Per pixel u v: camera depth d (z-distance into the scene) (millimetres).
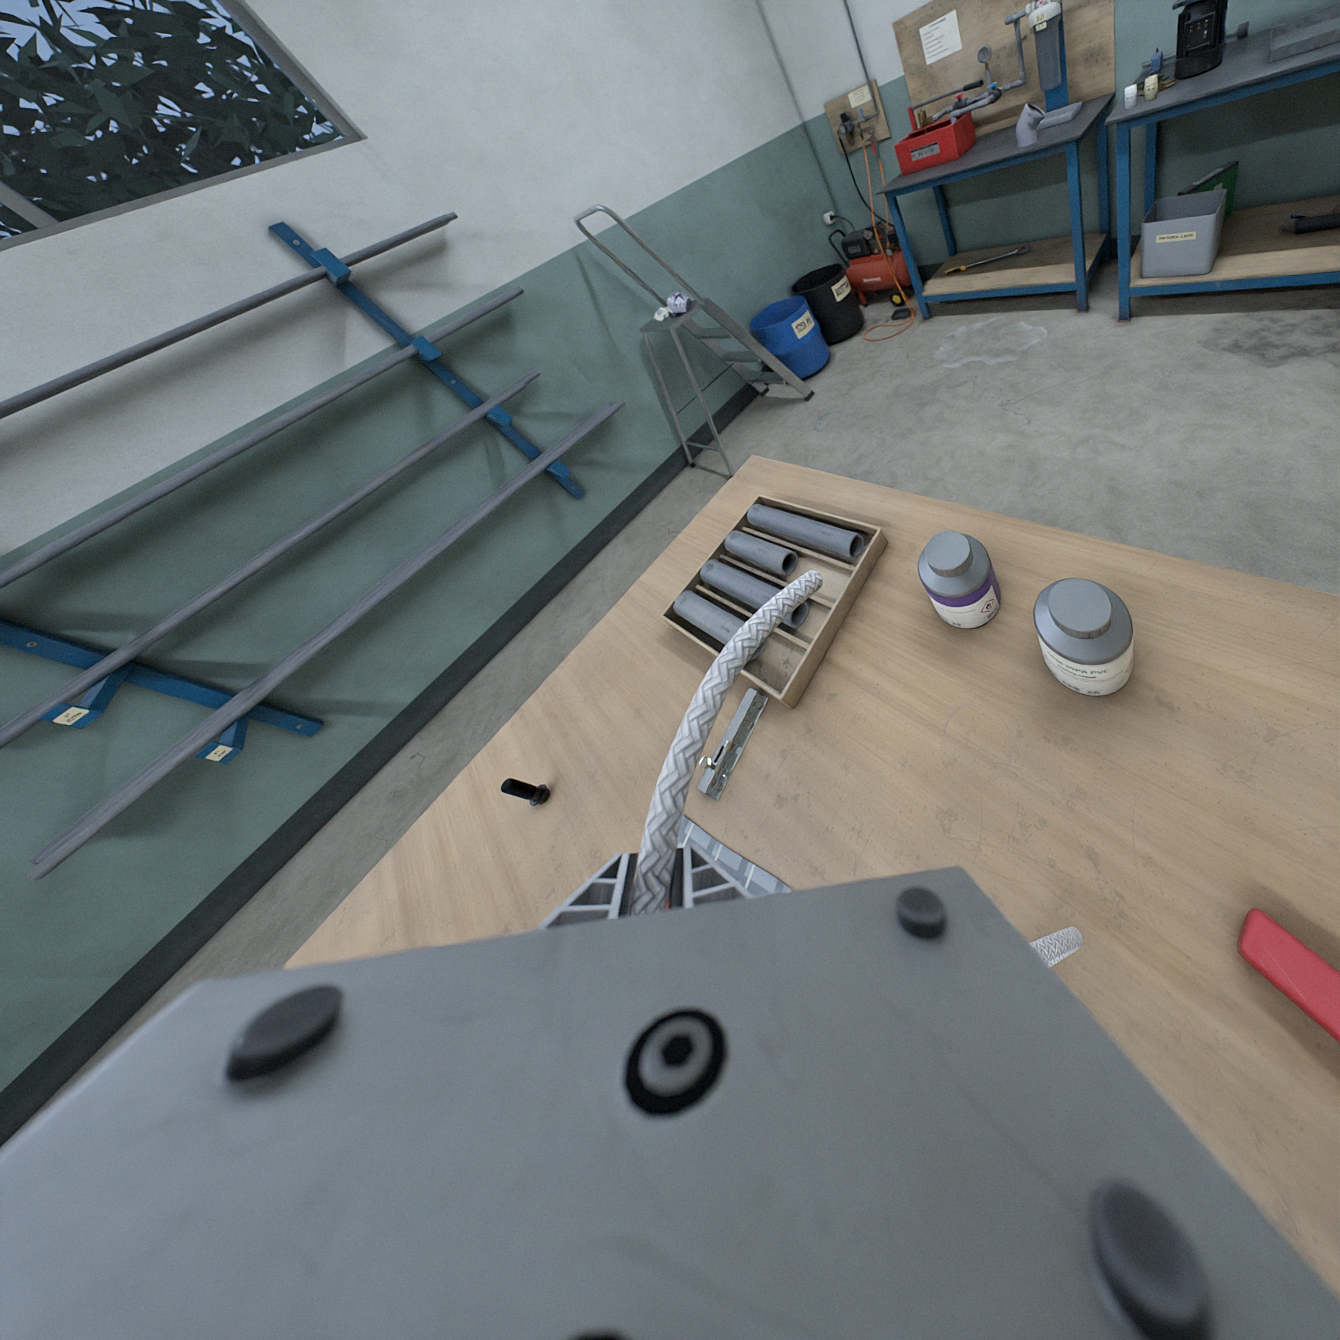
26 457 1136
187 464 1316
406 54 1550
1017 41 1993
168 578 1315
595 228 2065
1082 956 279
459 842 493
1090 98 2068
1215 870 284
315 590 1538
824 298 2805
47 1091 1265
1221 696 345
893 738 408
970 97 2320
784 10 2516
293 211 1407
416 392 1672
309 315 1456
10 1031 1212
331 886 1430
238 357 1361
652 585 688
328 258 1287
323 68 1418
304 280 1340
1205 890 280
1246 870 280
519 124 1808
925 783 374
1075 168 1821
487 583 1912
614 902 86
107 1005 1323
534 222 1885
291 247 1395
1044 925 294
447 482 1771
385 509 1646
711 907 53
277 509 1454
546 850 451
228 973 1344
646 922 50
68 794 1235
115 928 1317
